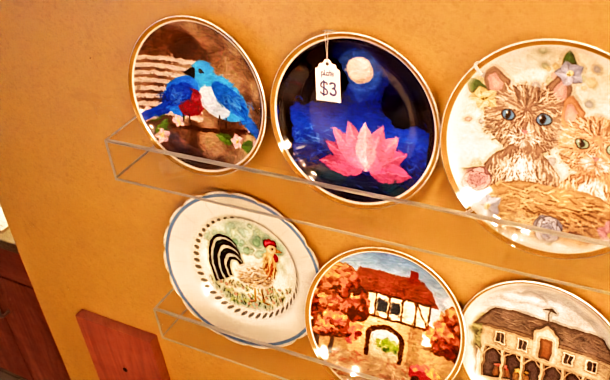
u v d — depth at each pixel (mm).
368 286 954
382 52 768
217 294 1079
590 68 666
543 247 749
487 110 734
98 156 1094
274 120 856
